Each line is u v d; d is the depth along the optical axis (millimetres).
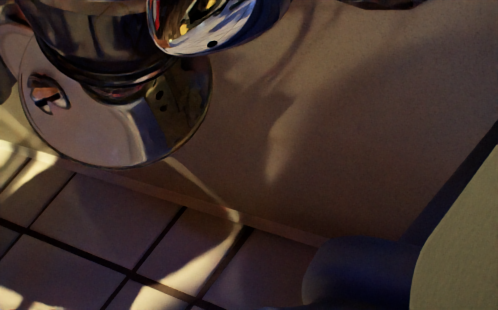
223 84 467
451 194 202
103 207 648
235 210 580
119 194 650
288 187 512
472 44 336
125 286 587
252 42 422
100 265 610
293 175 497
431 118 385
